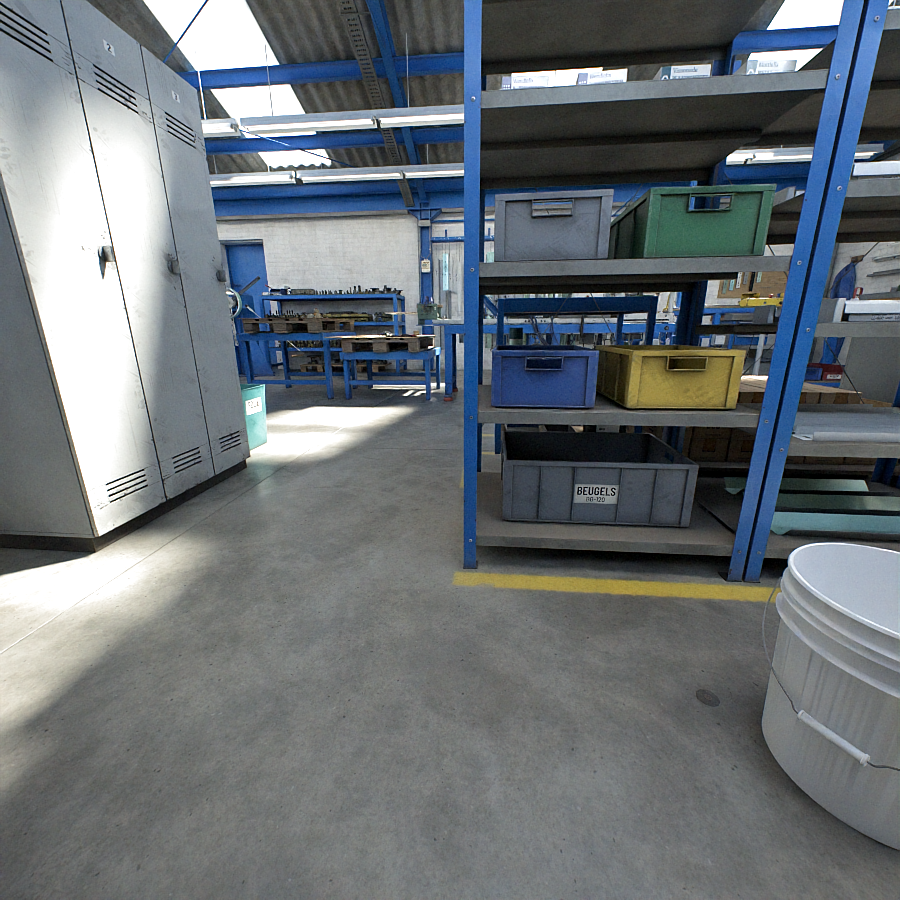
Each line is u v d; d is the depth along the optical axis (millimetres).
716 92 930
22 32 1155
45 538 1437
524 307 1795
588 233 1069
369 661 955
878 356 2152
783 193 1198
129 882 575
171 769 722
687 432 1876
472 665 941
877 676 568
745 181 6408
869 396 2199
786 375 1082
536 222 1078
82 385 1344
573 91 956
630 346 1494
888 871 581
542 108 1048
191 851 608
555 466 1313
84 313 1346
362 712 828
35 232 1197
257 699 858
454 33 4396
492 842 617
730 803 665
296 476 2166
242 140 5880
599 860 595
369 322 7081
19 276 1183
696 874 579
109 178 1423
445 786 693
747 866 587
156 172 1620
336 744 764
